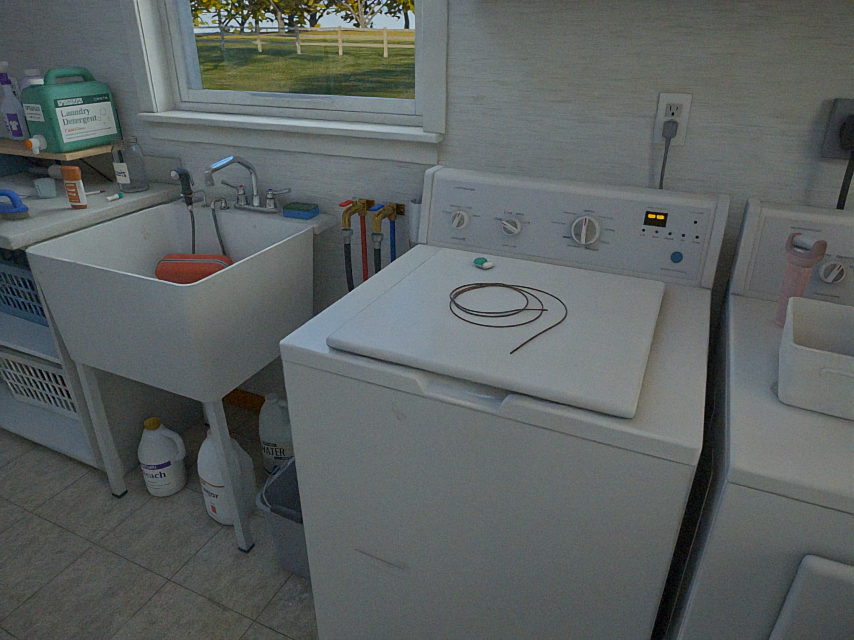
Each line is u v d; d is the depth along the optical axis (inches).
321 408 40.94
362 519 44.06
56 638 58.55
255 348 62.90
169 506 75.16
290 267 65.23
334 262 75.05
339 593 49.43
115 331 59.84
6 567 66.29
